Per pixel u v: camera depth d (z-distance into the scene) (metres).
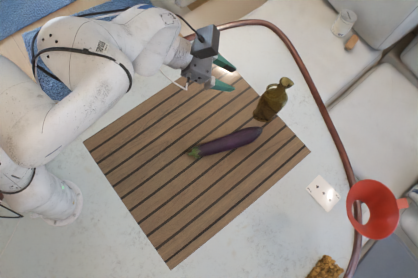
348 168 0.932
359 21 1.415
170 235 0.867
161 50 0.678
